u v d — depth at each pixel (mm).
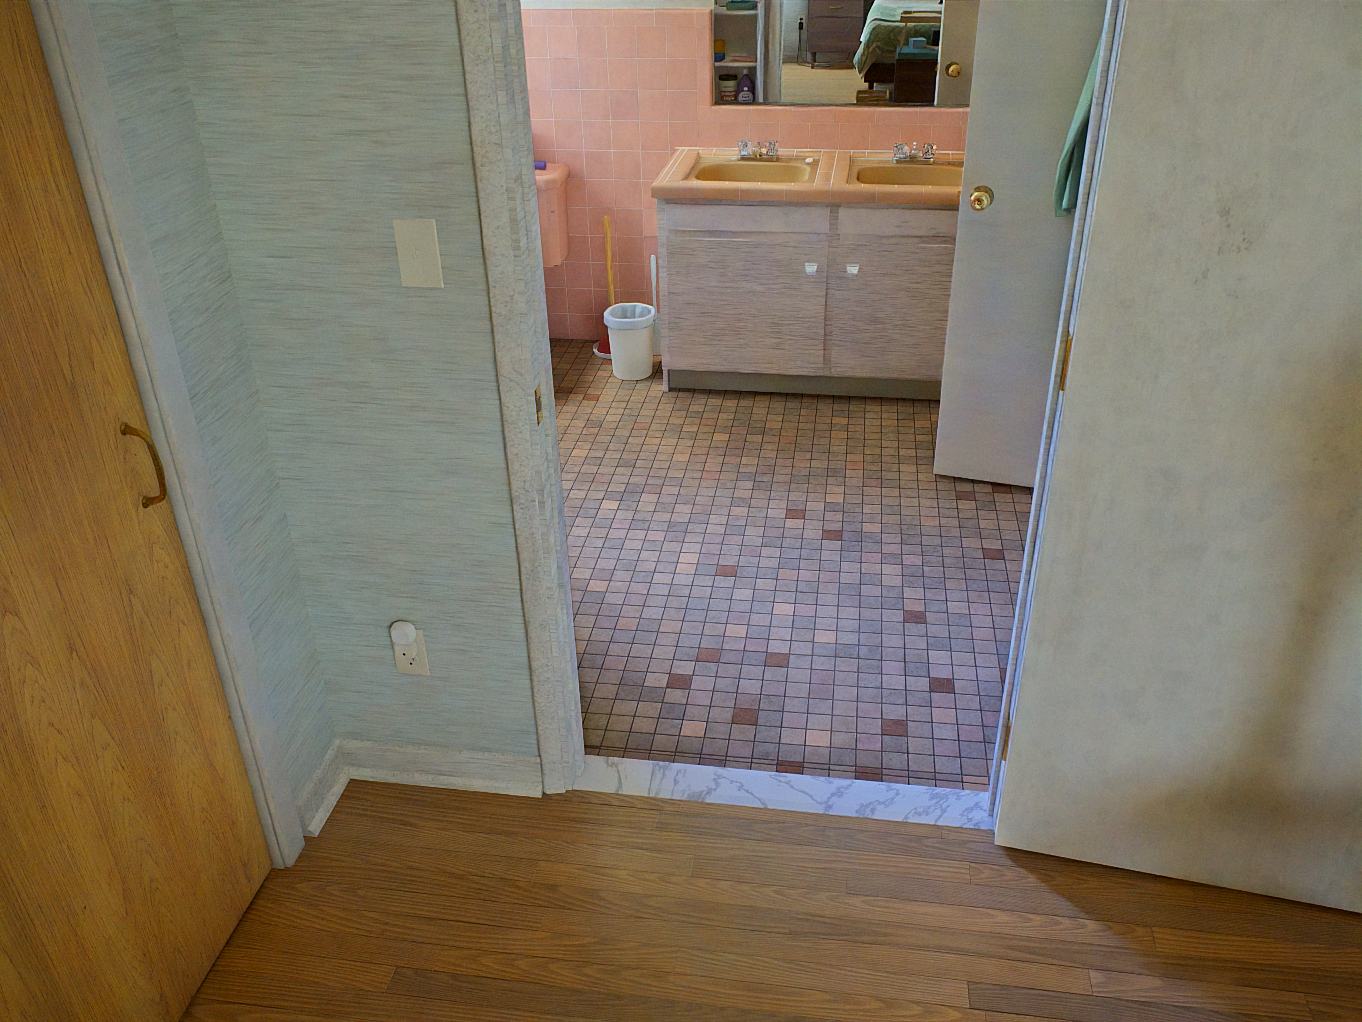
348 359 2061
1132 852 2251
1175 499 1873
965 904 2224
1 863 1565
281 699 2283
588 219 4548
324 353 2062
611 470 3795
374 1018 2032
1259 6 1509
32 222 1550
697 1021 2014
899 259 3915
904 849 2348
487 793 2510
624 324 4290
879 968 2102
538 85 4317
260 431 2141
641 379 4437
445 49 1764
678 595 3156
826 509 3547
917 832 2388
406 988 2084
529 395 2041
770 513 3532
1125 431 1840
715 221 3947
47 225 1579
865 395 4259
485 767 2499
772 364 4178
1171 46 1559
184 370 1889
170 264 1834
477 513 2185
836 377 4241
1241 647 1970
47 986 1673
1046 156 3132
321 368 2079
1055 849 2301
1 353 1509
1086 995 2045
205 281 1934
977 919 2193
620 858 2342
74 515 1669
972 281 3364
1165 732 2096
